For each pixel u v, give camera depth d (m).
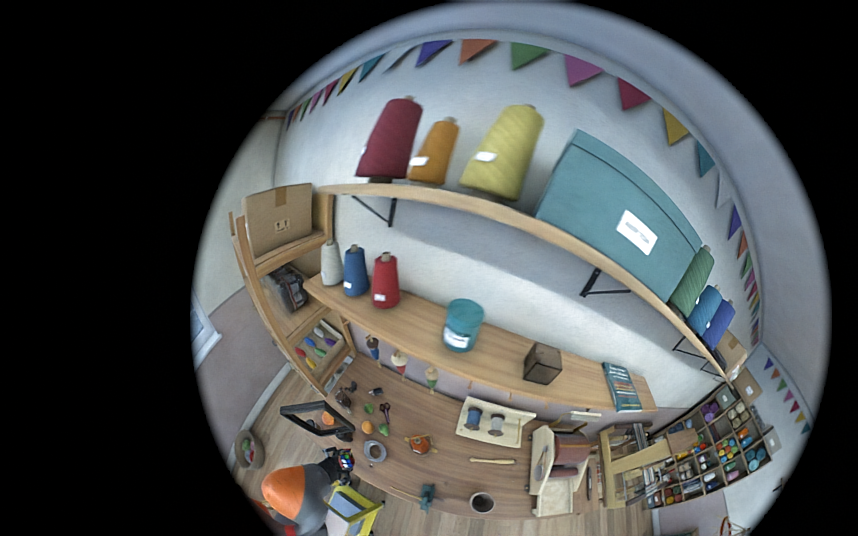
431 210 0.394
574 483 0.592
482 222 0.414
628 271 0.226
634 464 0.663
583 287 0.493
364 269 0.387
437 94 0.152
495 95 0.173
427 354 0.390
